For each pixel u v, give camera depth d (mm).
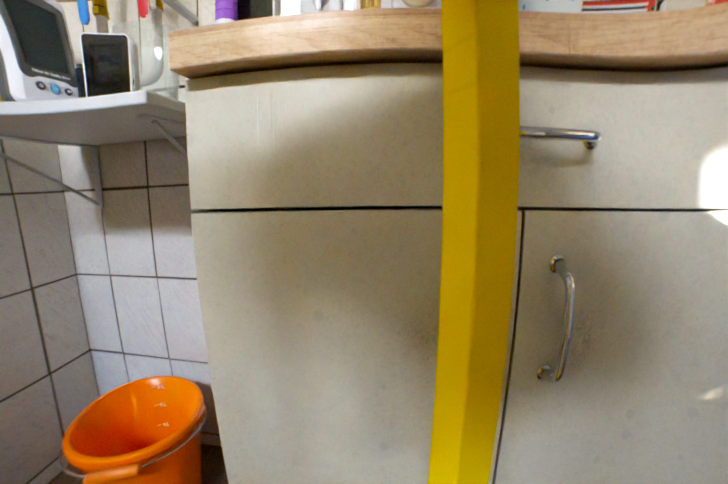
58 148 761
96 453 636
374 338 398
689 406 383
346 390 413
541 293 374
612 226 355
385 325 394
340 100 357
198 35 326
